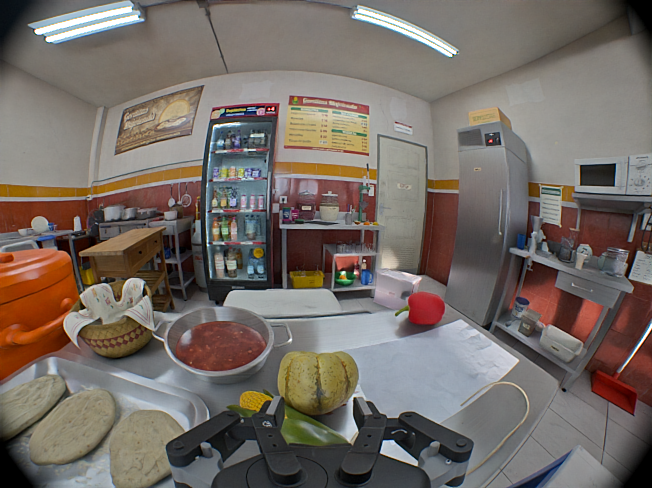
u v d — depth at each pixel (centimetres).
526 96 93.7
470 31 75.5
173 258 189.3
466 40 89.2
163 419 9.8
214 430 5.5
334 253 226.0
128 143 171.0
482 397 16.1
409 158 280.7
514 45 64.5
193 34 88.9
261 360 24.0
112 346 14.5
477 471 6.3
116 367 13.7
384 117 260.9
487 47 84.4
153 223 165.4
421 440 5.7
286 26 114.9
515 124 124.2
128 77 102.0
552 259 82.7
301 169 251.6
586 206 62.0
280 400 11.6
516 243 131.5
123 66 81.9
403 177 284.2
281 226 201.0
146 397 12.0
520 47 62.7
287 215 236.1
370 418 8.8
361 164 267.9
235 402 18.5
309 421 13.7
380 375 26.2
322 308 72.3
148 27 56.5
